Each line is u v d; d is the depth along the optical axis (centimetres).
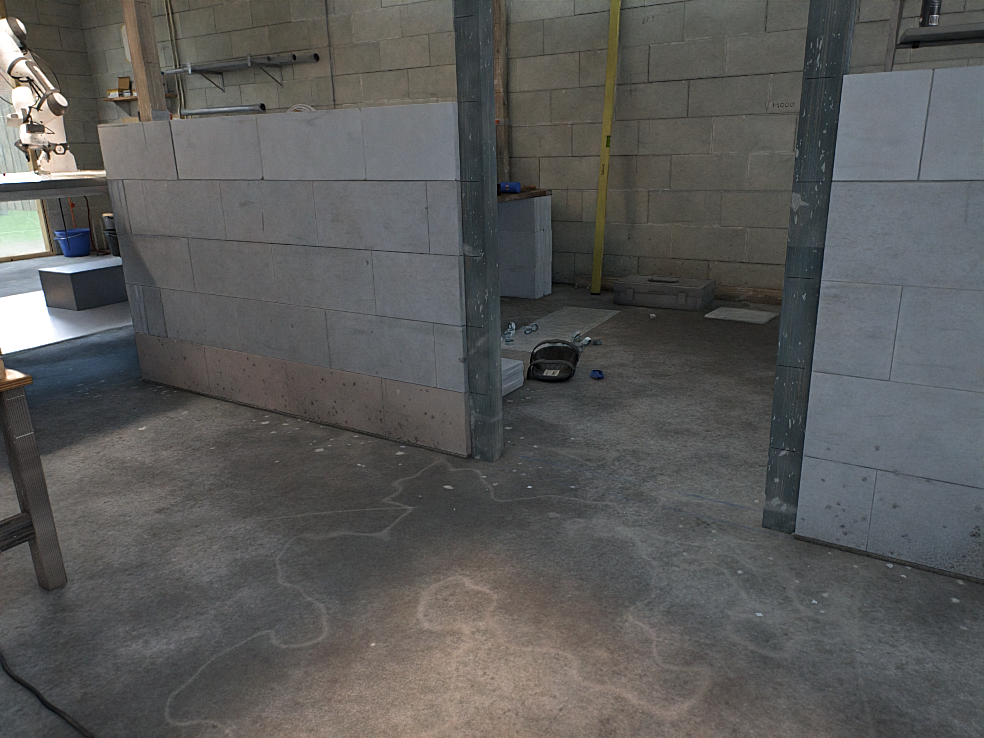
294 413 260.6
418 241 210.7
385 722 122.1
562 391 280.4
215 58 610.4
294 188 231.6
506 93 473.2
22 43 355.8
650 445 228.7
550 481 206.5
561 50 449.2
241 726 122.2
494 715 122.9
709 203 425.5
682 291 402.9
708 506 190.0
